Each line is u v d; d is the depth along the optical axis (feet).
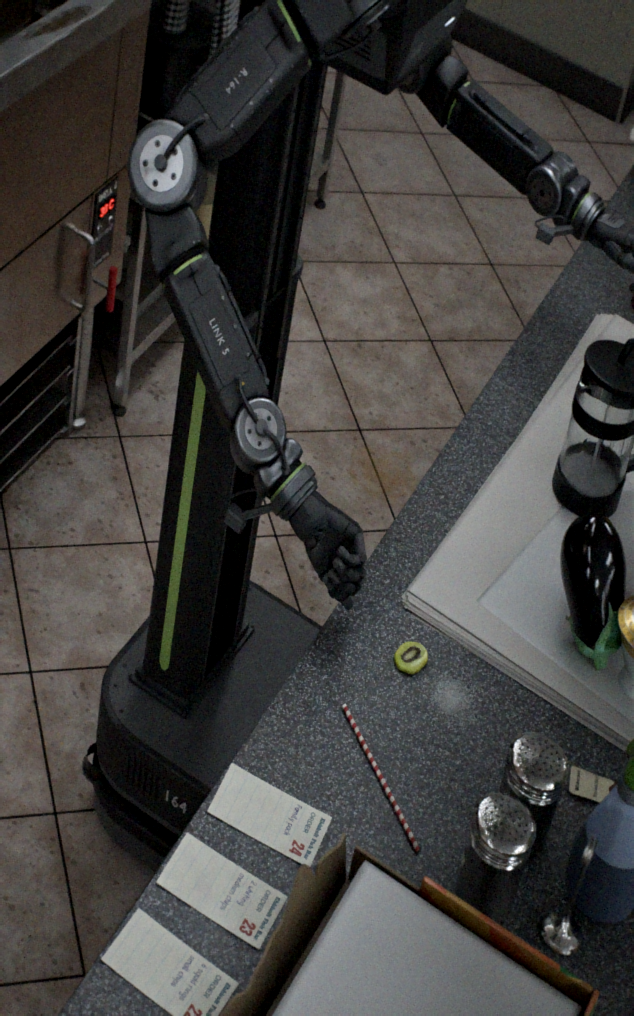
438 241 15.149
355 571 6.630
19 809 9.741
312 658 6.681
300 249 14.569
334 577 6.626
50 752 10.091
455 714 6.629
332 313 13.983
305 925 5.649
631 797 5.830
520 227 15.644
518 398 8.229
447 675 6.774
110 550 11.435
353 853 5.869
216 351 6.640
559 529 7.537
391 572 7.138
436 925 5.672
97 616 10.973
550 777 6.010
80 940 9.201
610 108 17.601
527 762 6.036
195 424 8.495
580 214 8.274
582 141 17.174
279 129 7.743
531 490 7.695
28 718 10.240
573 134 17.230
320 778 6.250
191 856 5.863
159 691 9.378
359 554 6.627
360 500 12.363
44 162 10.115
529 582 7.239
